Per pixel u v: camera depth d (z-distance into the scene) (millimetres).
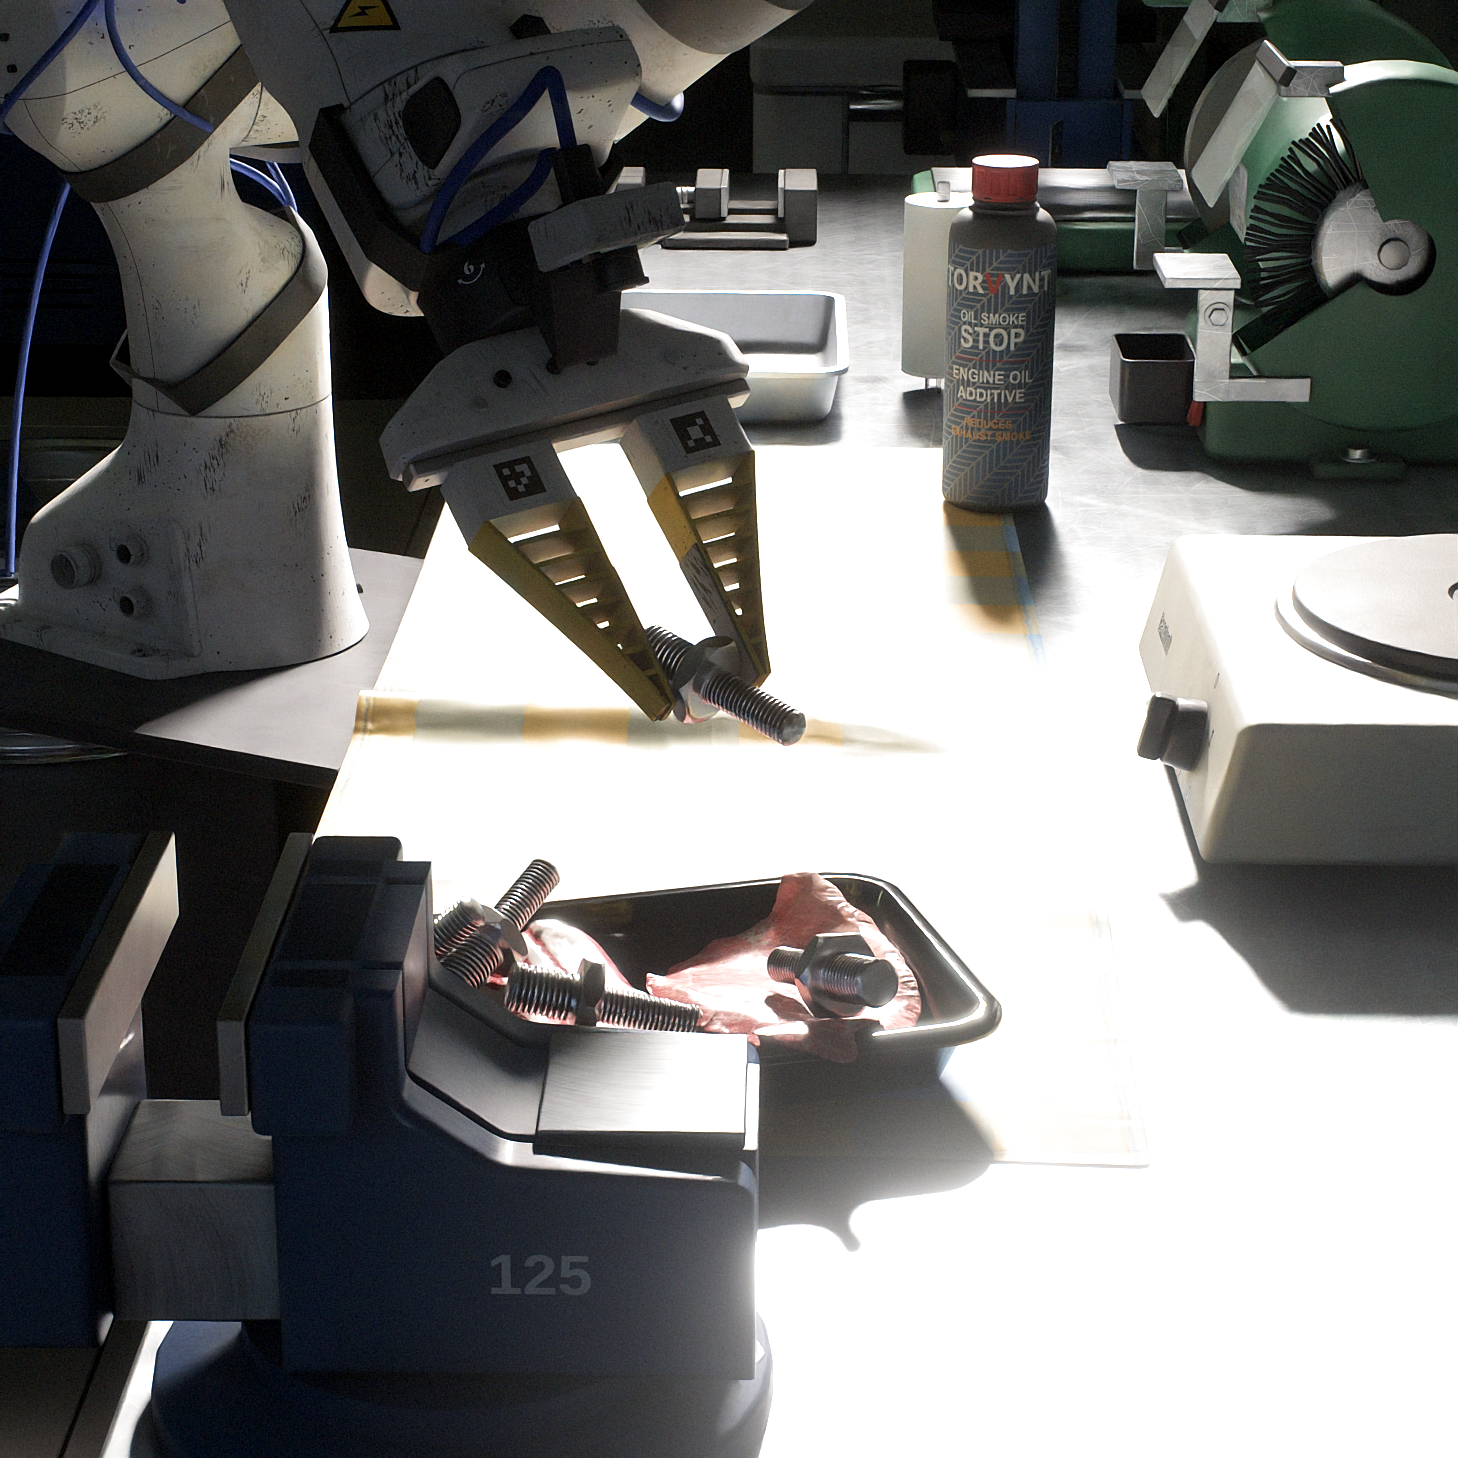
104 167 1739
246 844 1888
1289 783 1228
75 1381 2629
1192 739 1278
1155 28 2910
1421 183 1675
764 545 1672
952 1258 985
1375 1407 908
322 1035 810
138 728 1750
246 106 1759
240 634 1835
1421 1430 897
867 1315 954
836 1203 1017
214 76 1735
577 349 1056
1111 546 1676
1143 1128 1064
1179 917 1228
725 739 1394
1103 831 1309
